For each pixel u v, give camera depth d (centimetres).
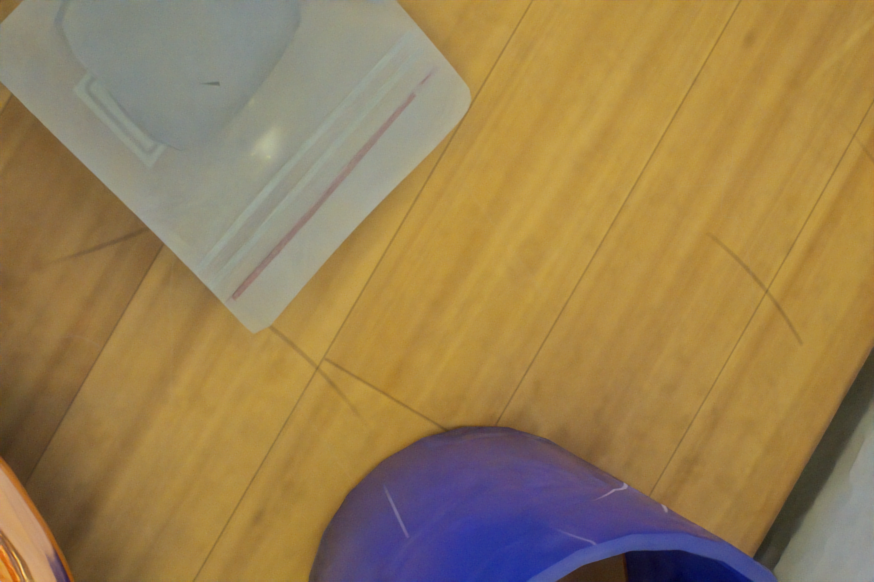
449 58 41.6
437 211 42.1
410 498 39.6
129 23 36.6
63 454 40.2
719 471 45.4
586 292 43.5
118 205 39.8
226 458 41.4
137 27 36.8
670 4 43.1
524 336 43.2
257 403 41.4
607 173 43.2
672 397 44.7
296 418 41.8
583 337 43.7
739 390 45.2
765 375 45.4
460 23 41.6
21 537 36.1
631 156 43.4
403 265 42.0
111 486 40.7
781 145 44.6
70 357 40.0
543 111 42.5
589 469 39.7
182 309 40.6
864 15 44.8
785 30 44.2
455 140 42.0
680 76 43.5
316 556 42.0
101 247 39.8
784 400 45.7
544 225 42.9
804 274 45.3
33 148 39.0
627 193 43.5
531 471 38.7
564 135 42.8
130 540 41.0
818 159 44.9
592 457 44.2
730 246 44.5
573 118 42.8
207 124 38.1
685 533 34.5
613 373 44.1
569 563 33.8
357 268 41.7
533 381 43.4
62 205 39.4
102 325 40.1
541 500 36.8
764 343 45.2
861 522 45.9
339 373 41.9
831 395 46.1
